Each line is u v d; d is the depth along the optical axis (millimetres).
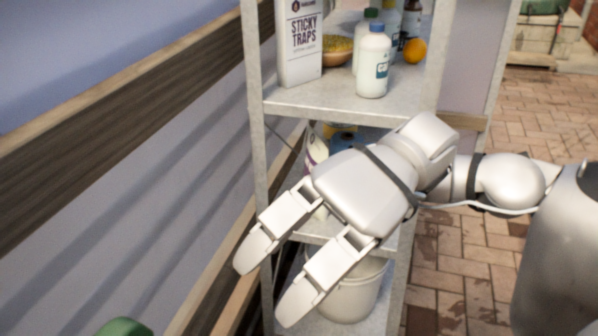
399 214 362
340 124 1586
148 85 746
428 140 402
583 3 5139
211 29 946
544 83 3818
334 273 343
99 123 644
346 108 989
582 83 3821
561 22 4099
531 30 4262
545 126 3133
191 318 1129
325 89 1084
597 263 487
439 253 2040
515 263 1996
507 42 1970
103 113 650
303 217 371
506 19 1940
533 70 4102
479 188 551
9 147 514
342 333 1456
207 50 930
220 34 979
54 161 574
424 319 1729
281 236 363
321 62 1181
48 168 566
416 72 1183
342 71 1191
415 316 1740
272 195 1577
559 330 553
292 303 354
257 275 1708
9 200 518
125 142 708
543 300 549
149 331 412
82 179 627
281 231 362
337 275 342
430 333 1676
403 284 1197
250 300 1610
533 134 3032
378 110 981
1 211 510
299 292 352
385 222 354
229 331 1497
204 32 926
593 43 4643
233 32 1044
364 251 353
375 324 1487
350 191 364
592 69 4108
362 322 1493
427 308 1777
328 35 1275
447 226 2202
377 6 1536
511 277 1920
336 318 1468
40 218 566
